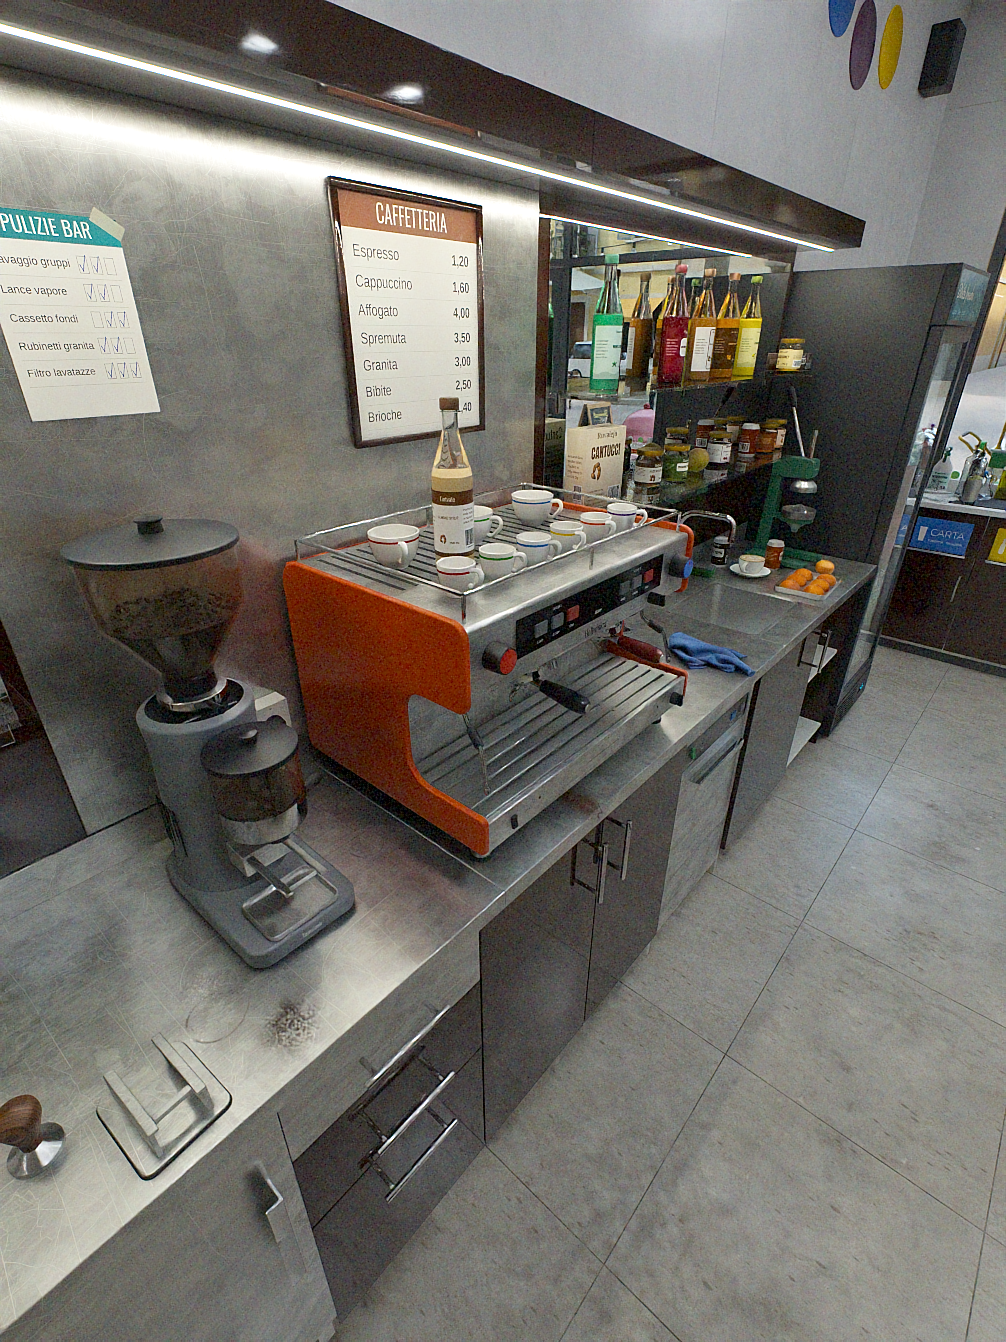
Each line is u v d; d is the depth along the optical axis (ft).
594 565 3.911
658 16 5.054
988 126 10.467
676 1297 4.318
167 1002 3.012
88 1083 2.686
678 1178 4.926
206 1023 2.920
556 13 4.327
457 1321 4.212
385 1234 4.003
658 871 5.886
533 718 4.474
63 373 2.867
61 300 2.782
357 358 3.924
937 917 7.130
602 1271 4.438
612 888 5.120
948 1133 5.205
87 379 2.940
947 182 11.017
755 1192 4.846
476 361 4.645
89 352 2.914
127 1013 2.963
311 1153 3.125
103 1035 2.870
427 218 3.985
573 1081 5.564
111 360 2.987
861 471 8.521
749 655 6.262
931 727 10.570
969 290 7.784
